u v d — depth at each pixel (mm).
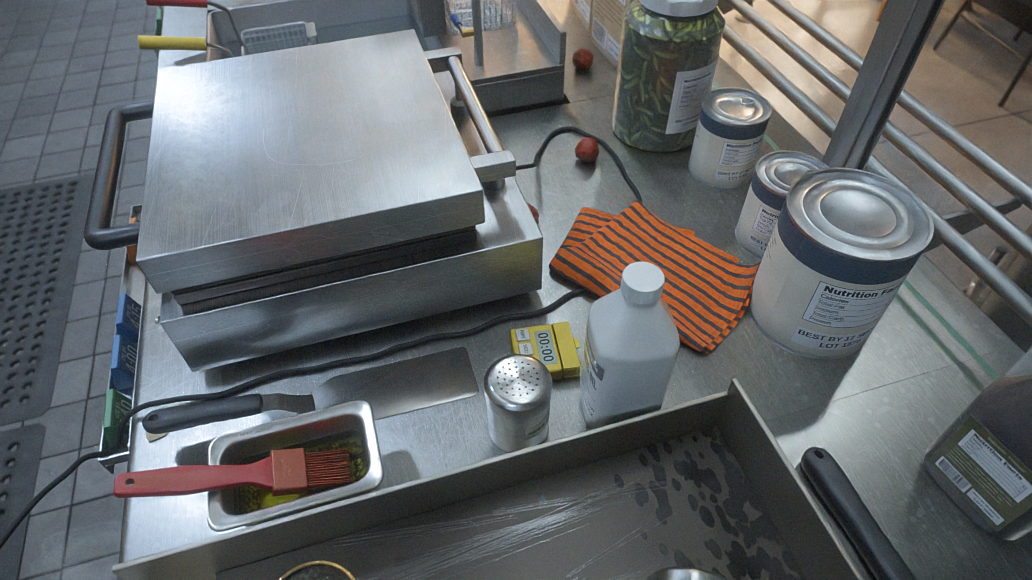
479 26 1105
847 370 805
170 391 796
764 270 814
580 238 956
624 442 663
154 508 697
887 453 730
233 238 685
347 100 858
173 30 1262
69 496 1594
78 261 2137
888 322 854
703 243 948
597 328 647
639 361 631
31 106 2762
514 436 705
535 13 1216
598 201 1022
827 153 950
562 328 826
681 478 661
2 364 1847
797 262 742
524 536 623
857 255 688
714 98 1004
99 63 2995
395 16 1433
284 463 673
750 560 606
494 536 624
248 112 843
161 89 883
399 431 756
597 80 1259
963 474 664
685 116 1052
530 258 824
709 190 1036
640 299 600
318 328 801
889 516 682
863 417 760
